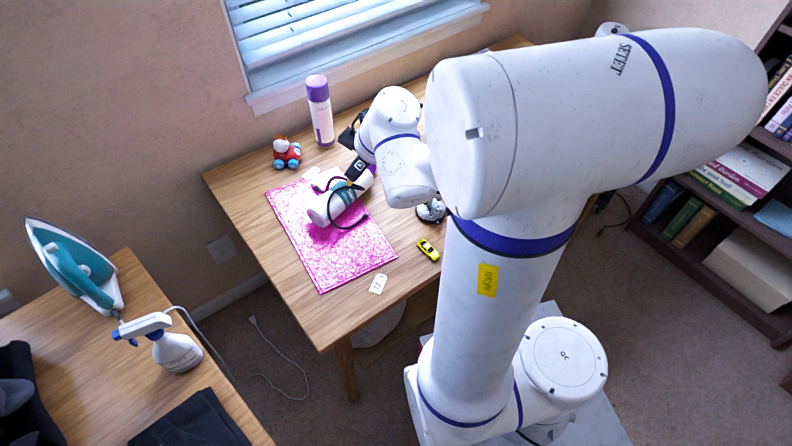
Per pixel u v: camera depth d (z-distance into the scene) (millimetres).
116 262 1202
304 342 1855
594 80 294
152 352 972
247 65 1275
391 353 1839
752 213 1779
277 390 1738
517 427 783
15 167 1065
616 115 296
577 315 1966
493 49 1815
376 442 1640
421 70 1721
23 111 998
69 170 1148
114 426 964
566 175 307
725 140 330
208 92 1241
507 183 296
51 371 1028
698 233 2141
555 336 809
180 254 1584
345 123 1525
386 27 1552
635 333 1925
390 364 1812
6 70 931
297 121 1509
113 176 1233
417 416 776
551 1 1942
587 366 778
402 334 1882
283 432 1650
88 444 942
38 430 878
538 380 761
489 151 281
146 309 1125
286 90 1359
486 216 331
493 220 356
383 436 1653
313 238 1238
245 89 1306
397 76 1662
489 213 322
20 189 1105
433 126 353
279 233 1249
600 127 295
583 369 775
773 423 1724
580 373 771
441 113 327
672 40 318
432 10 1628
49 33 934
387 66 1596
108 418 973
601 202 2262
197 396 971
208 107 1271
